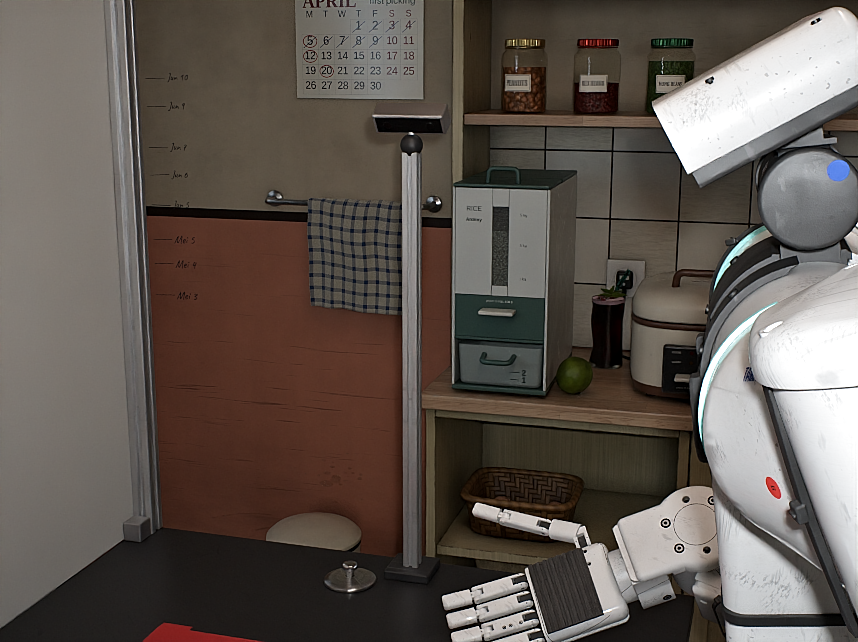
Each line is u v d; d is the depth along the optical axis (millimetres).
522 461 2735
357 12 2646
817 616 557
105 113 1515
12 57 1326
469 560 2696
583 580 1123
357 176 2734
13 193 1343
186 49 2785
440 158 2669
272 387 2913
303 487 2949
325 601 1443
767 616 565
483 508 1214
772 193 533
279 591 1470
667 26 2471
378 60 2656
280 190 2795
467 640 1127
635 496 2658
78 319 1486
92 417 1532
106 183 1528
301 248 2812
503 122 2354
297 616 1404
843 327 337
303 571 1528
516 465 2742
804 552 440
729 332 511
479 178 2300
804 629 569
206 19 2755
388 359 2810
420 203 1419
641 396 2284
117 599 1447
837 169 524
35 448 1416
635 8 2482
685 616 1406
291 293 2844
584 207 2594
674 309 2198
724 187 2501
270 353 2895
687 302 2194
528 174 2383
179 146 2844
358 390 2850
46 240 1410
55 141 1414
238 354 2920
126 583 1492
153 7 2786
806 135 554
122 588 1478
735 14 2429
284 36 2711
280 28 2709
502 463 2750
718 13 2438
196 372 2964
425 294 2749
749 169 2479
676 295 2214
